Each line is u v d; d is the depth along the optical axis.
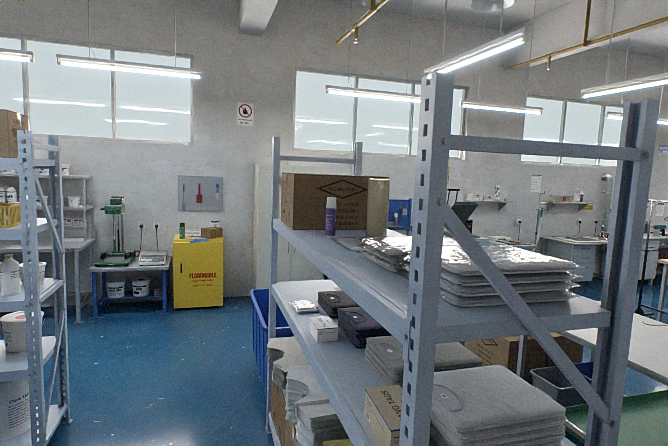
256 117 5.626
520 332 0.972
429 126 0.826
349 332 1.887
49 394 2.534
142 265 4.925
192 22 5.249
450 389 1.255
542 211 6.874
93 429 2.826
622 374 1.059
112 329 4.519
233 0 5.363
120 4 4.990
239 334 4.523
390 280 1.267
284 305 2.316
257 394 3.343
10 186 4.653
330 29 5.785
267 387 2.864
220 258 5.237
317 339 1.836
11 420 2.487
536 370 3.188
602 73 7.319
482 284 1.038
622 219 1.071
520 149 0.884
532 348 3.401
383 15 5.990
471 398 1.214
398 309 1.001
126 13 5.020
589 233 7.677
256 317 3.481
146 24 5.098
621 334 1.040
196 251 5.138
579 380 1.019
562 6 5.547
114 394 3.261
